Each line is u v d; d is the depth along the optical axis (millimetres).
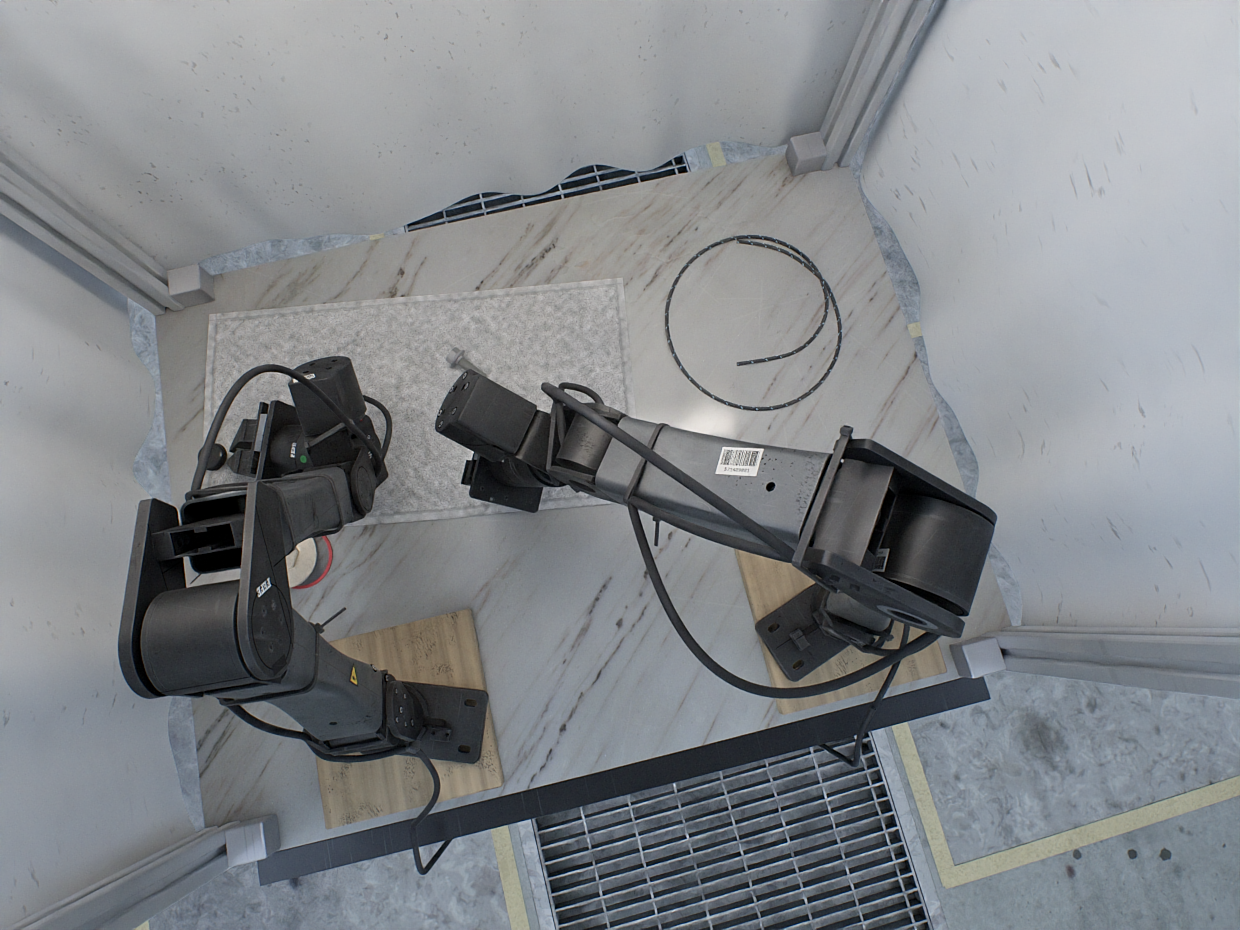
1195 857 1473
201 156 763
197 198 828
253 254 1797
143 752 751
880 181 913
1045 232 650
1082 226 600
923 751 1523
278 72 670
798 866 1536
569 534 852
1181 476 551
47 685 625
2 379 664
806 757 1523
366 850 775
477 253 938
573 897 1522
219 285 928
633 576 841
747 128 945
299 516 542
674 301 921
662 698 809
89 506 740
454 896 1459
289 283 928
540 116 826
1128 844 1479
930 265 889
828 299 917
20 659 600
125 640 421
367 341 905
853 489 429
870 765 1543
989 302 752
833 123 908
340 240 1805
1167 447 559
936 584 420
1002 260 721
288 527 520
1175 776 1509
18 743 598
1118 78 548
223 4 593
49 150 700
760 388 894
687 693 810
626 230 945
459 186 929
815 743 800
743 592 836
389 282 928
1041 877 1466
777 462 453
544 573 842
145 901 611
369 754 704
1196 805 1495
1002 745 1525
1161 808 1494
